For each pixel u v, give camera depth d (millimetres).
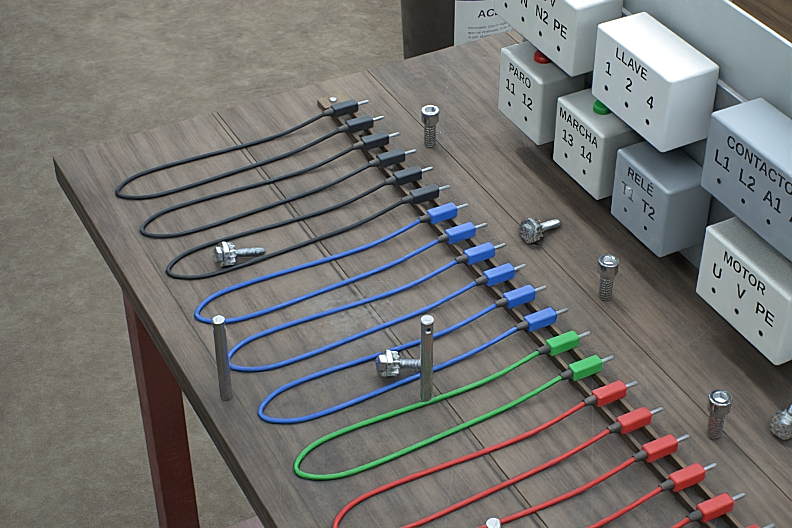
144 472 2160
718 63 1178
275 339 1222
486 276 1260
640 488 1091
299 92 1528
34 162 2794
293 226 1346
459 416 1151
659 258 1308
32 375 2325
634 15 1230
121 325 2421
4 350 2372
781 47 1102
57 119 2912
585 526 1062
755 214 1100
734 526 1055
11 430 2229
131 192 1388
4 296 2479
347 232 1338
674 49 1186
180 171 1415
